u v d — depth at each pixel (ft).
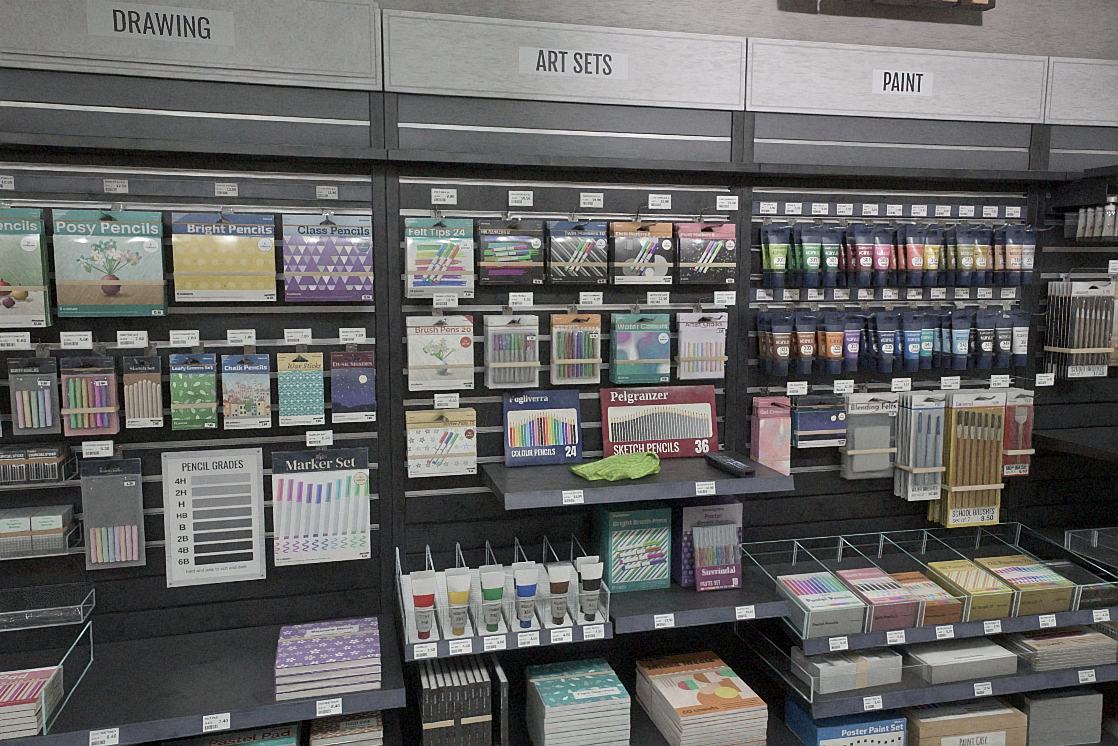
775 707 7.795
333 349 6.606
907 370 7.495
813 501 7.823
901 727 6.804
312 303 6.531
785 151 7.384
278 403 6.547
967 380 8.097
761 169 6.992
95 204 6.137
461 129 6.690
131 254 5.884
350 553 6.572
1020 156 7.979
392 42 6.447
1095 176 7.460
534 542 7.236
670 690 6.673
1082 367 8.026
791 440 7.541
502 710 6.046
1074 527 8.509
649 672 6.964
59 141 5.712
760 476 6.630
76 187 6.044
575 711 6.175
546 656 7.362
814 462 7.782
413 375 6.552
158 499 6.407
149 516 6.404
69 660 6.134
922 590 7.058
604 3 7.083
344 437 6.730
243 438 6.509
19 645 6.281
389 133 6.526
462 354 6.631
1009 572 7.281
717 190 7.263
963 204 7.883
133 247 5.883
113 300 5.887
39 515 5.967
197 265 6.031
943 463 7.917
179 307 6.299
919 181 7.743
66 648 6.324
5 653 6.264
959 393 7.827
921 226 7.417
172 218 5.988
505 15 6.892
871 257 7.298
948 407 7.813
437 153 6.327
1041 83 7.911
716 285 7.356
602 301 7.112
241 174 6.353
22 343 5.590
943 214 7.825
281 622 6.730
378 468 6.779
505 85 6.691
